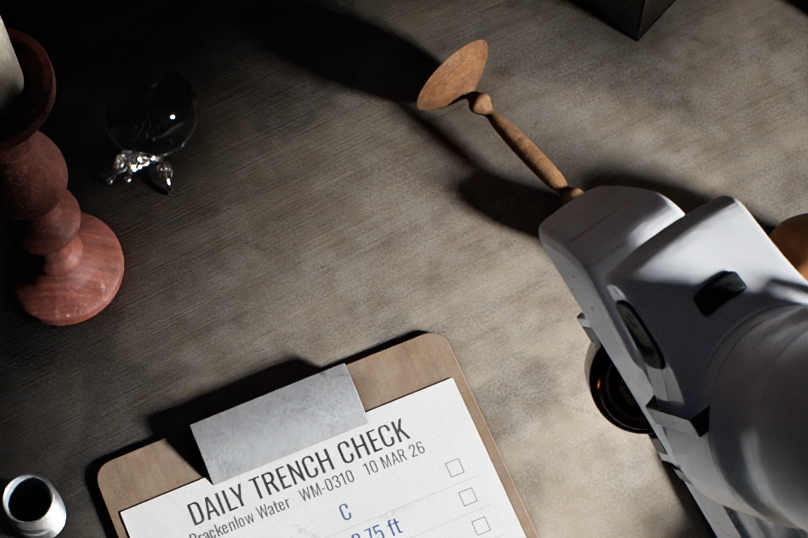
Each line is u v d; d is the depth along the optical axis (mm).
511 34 1173
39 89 923
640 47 1167
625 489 1084
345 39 1177
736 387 694
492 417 1100
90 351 1123
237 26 1183
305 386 1097
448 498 1083
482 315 1118
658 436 856
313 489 1088
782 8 1172
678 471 853
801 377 643
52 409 1113
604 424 1096
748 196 1134
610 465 1088
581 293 823
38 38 1188
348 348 1116
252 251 1137
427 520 1079
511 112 1157
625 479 1086
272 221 1142
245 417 1094
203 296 1130
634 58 1165
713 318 720
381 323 1120
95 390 1115
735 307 721
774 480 661
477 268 1127
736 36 1167
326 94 1166
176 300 1130
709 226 724
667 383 731
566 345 1111
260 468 1093
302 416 1094
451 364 1107
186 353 1120
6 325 1130
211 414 1108
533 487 1087
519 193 1141
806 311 703
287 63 1174
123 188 1153
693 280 721
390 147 1153
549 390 1103
